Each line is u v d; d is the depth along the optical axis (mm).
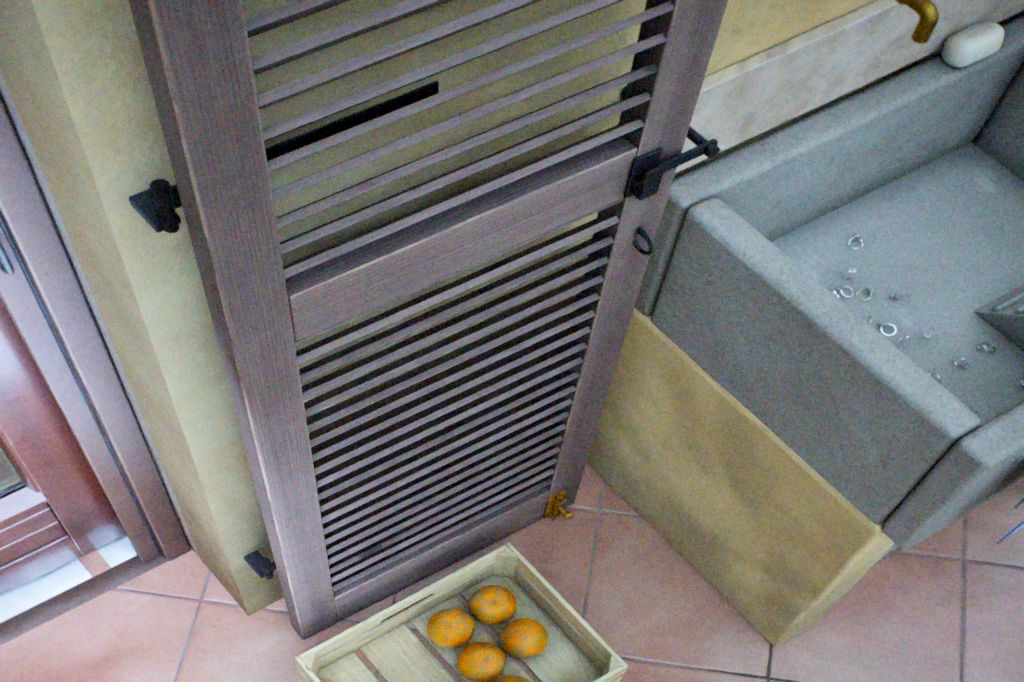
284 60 1027
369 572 2145
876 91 1785
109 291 1429
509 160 1498
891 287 1912
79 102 1067
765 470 1930
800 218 1930
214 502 1834
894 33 1705
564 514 2318
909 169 2003
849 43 1661
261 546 2060
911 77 1799
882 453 1666
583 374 1886
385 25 1081
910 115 1830
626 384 2118
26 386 1798
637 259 1650
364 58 1065
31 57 1062
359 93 1102
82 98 1065
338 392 1569
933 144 1970
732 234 1661
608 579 2347
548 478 2236
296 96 1205
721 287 1725
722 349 1819
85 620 2279
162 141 1159
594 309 1724
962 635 2317
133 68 1068
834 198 1937
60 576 2311
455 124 1204
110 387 1755
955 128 1963
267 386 1434
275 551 1911
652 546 2380
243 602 2224
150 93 1102
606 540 2383
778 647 2296
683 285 1797
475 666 2184
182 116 1005
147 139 1146
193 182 1079
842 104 1772
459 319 1578
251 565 2046
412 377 1620
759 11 1520
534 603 2311
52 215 1420
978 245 1953
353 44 1188
